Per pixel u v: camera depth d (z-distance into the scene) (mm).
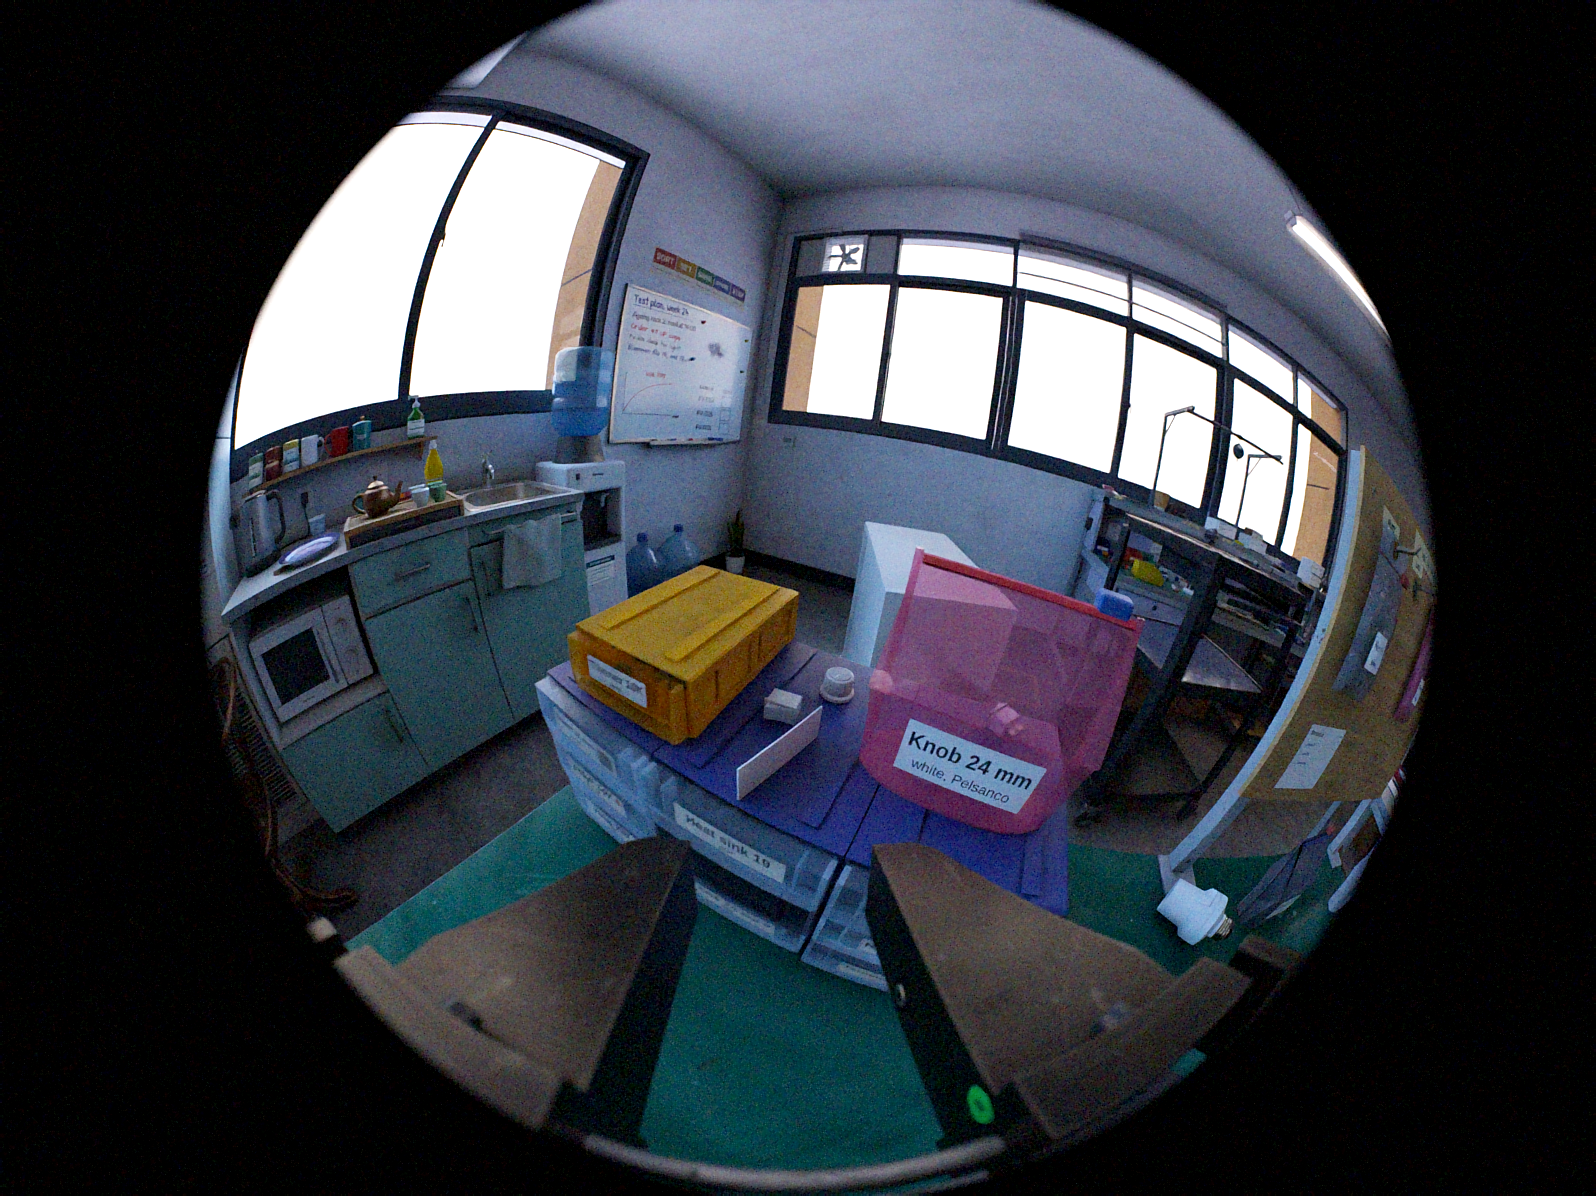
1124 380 1644
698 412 2247
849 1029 130
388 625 562
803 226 2116
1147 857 234
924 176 1544
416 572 639
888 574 986
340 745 360
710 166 1359
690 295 1809
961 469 2280
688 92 720
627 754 187
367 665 530
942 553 1269
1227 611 1173
